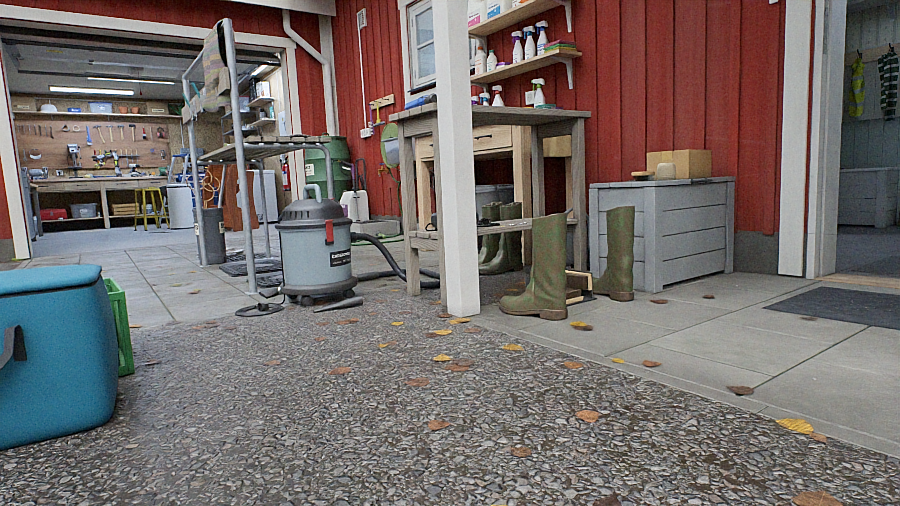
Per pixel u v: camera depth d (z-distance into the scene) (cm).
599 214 234.4
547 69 338.5
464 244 188.3
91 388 110.5
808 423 99.2
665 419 103.9
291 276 223.1
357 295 239.3
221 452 99.5
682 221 223.9
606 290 211.1
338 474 89.4
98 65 731.8
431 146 363.1
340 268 226.1
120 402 126.5
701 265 235.1
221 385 134.5
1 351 102.0
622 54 291.3
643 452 92.0
